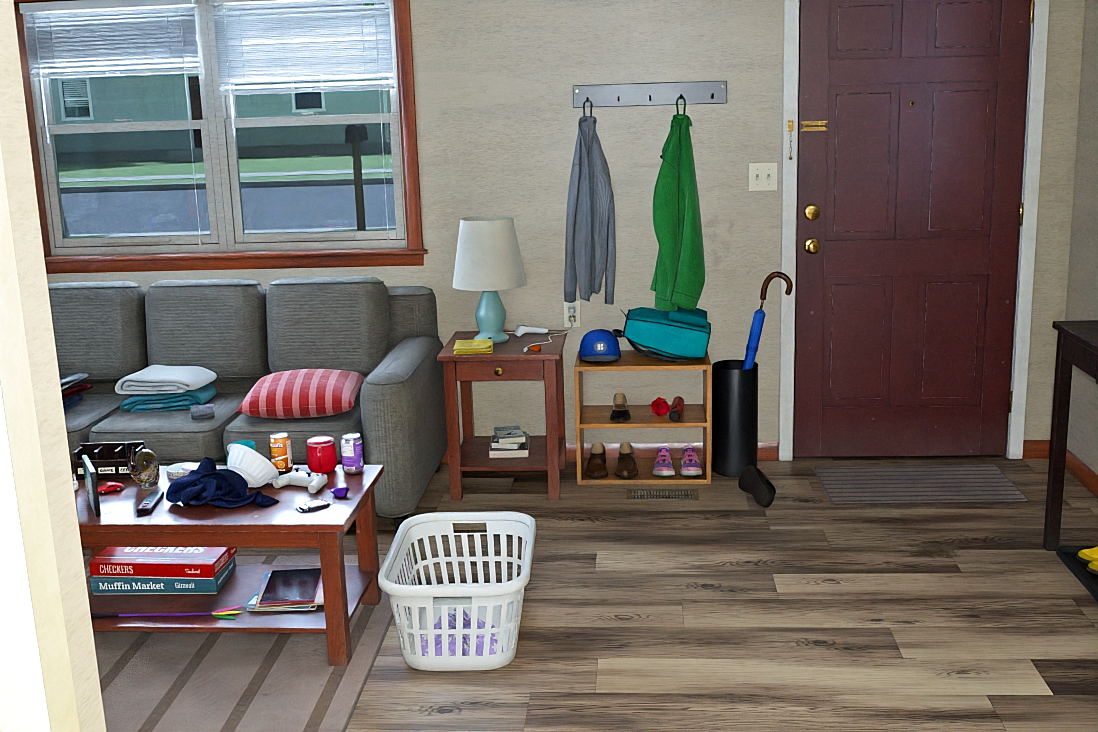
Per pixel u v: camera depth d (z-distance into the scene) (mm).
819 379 5061
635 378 5121
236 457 3545
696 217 4750
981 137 4784
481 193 4988
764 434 5134
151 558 3678
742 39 4765
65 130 5130
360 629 3651
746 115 4832
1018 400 5001
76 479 3738
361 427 4389
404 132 4947
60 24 4985
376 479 3692
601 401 5156
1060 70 4697
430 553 3836
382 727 3090
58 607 1271
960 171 4821
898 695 3163
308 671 3394
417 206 5010
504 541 3830
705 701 3169
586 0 4776
